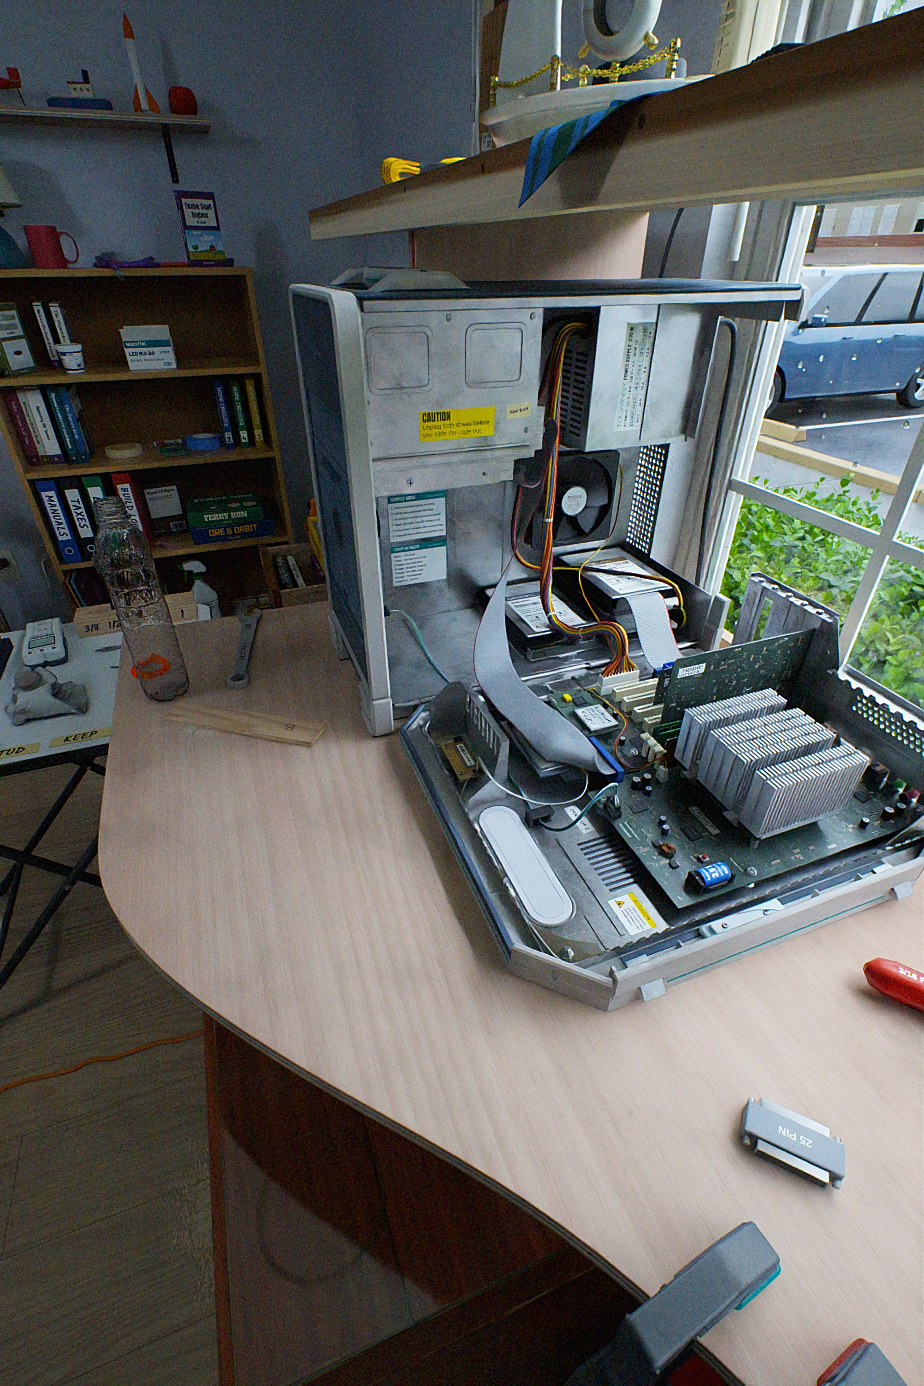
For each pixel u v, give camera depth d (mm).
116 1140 1115
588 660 790
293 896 531
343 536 653
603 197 333
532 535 847
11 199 1695
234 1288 468
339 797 628
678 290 553
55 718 1032
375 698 670
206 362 2089
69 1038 1260
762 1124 380
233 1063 598
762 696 583
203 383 2220
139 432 2231
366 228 731
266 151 1969
